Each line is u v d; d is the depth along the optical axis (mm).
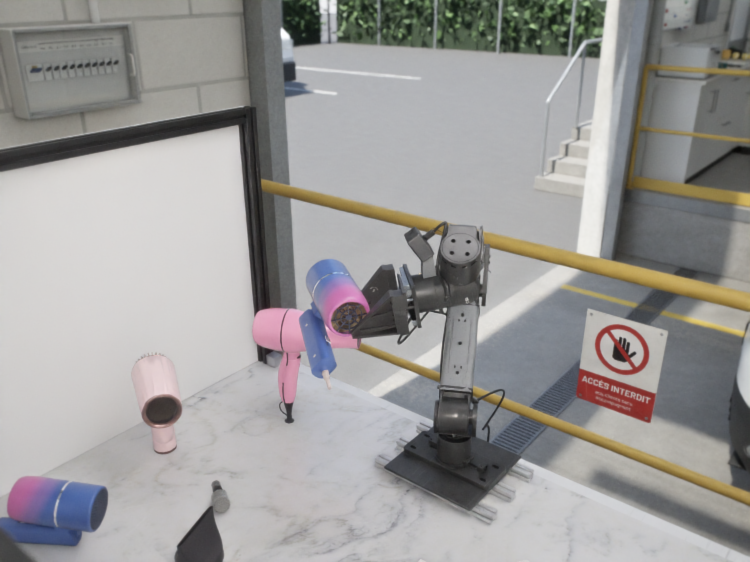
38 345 1269
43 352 1280
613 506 1254
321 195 2279
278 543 1174
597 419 3929
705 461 3579
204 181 1471
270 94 2602
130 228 1359
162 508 1255
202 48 2440
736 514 3223
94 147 1226
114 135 1250
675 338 4806
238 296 1633
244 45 2577
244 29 2557
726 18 7350
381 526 1209
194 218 1475
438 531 1196
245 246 1611
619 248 6288
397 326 1052
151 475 1339
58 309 1282
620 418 3936
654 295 5461
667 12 5850
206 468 1357
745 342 3175
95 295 1335
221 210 1527
